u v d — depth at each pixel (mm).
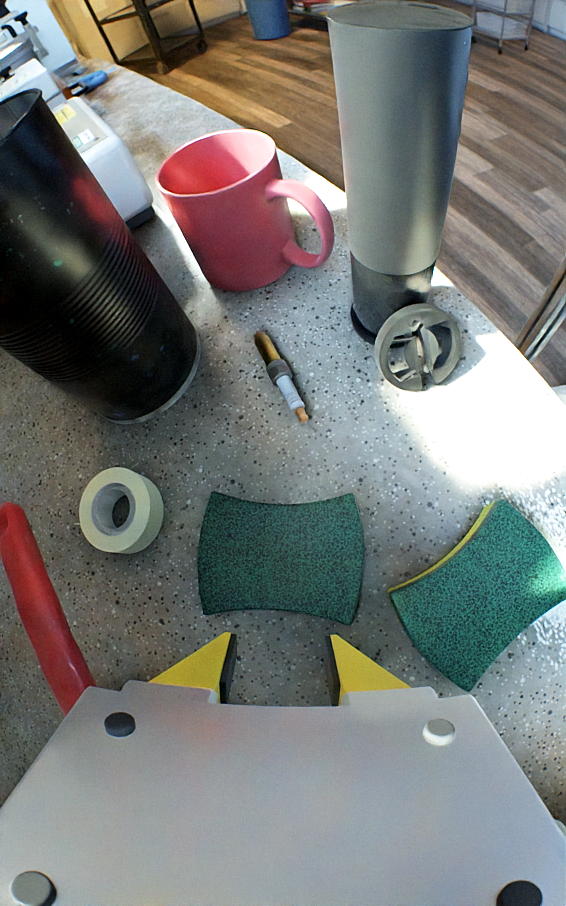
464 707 68
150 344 220
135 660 228
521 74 1694
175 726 64
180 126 398
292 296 282
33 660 239
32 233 122
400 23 71
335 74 102
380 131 112
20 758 217
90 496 244
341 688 97
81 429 283
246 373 270
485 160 1445
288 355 269
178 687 89
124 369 217
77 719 61
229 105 1922
